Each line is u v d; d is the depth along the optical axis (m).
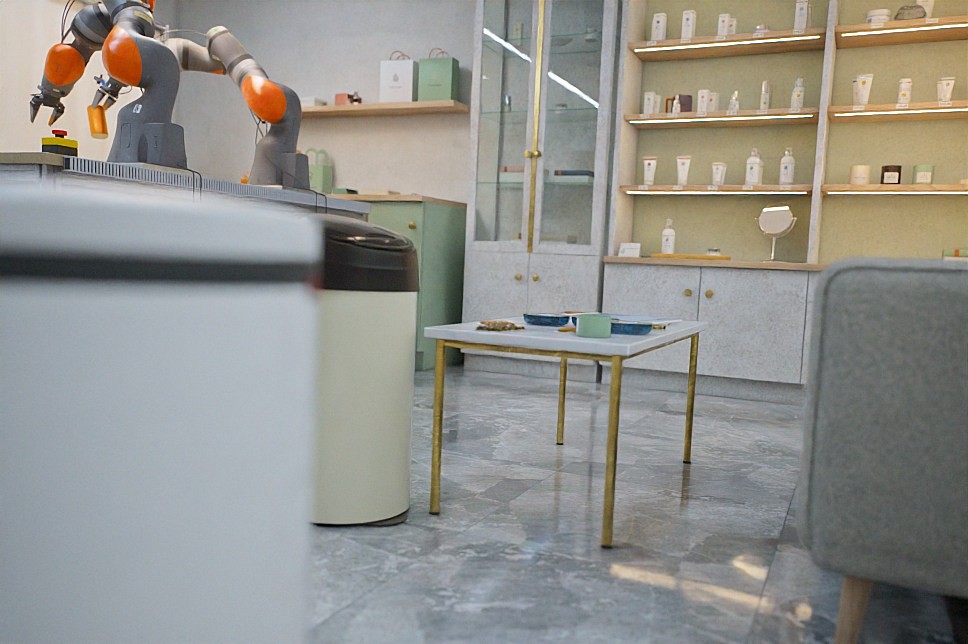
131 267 0.404
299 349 0.507
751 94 3.895
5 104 3.604
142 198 0.410
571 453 2.474
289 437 0.501
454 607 1.345
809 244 3.530
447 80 4.431
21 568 0.395
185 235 0.420
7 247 0.381
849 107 3.464
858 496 1.118
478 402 3.288
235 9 5.180
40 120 3.753
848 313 1.114
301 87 5.006
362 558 1.544
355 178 4.881
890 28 3.401
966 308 1.055
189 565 0.438
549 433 2.750
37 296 0.386
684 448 2.421
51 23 3.774
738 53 3.864
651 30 4.074
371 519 1.731
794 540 1.766
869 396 1.103
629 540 1.713
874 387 1.100
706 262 3.646
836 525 1.135
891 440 1.096
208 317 0.433
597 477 2.208
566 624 1.302
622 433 2.806
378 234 1.765
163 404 0.420
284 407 0.492
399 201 4.105
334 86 4.905
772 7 3.836
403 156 4.735
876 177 3.694
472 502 1.929
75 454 0.399
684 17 3.796
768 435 2.891
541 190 3.996
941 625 1.375
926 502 1.084
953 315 1.062
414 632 1.250
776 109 3.583
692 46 3.743
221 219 0.434
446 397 3.373
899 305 1.087
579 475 2.220
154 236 0.409
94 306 0.397
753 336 3.599
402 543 1.633
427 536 1.680
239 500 0.461
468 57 4.527
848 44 3.652
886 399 1.095
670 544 1.701
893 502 1.100
